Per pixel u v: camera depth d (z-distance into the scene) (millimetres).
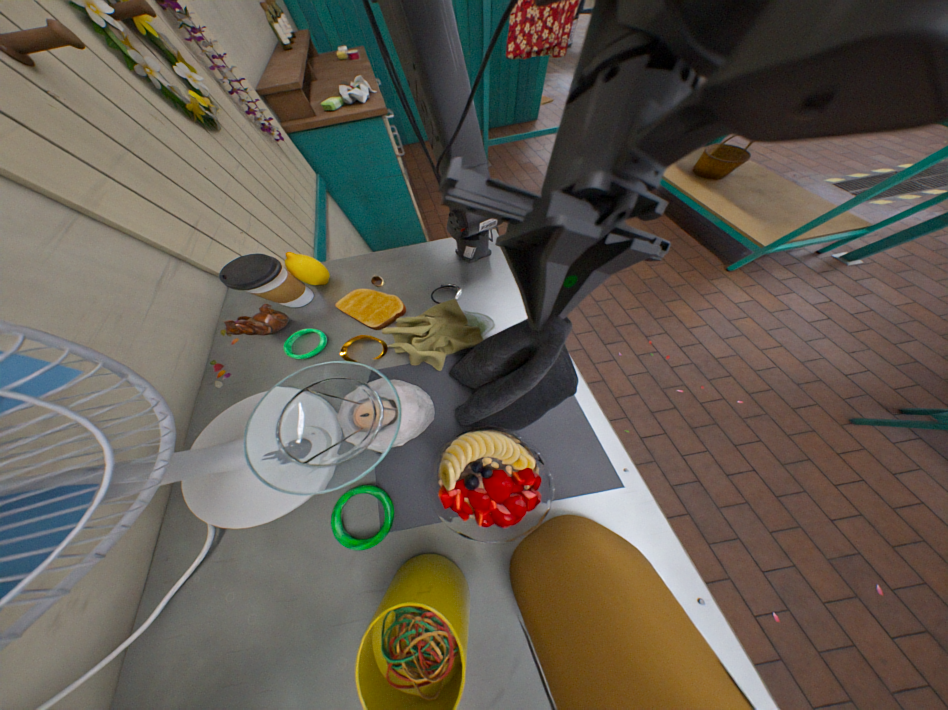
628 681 112
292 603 220
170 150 411
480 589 213
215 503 245
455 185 94
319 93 1022
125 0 394
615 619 137
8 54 261
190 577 237
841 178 1641
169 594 228
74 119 299
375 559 230
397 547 233
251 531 251
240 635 213
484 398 219
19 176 242
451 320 357
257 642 210
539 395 275
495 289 381
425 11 180
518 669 189
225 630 216
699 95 66
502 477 194
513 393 192
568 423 271
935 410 873
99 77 342
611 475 243
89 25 353
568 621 147
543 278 125
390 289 402
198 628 218
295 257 354
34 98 270
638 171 96
